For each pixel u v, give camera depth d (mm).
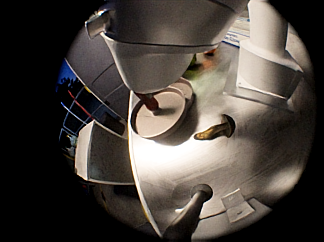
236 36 259
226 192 90
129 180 579
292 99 125
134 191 822
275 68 99
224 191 92
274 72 105
